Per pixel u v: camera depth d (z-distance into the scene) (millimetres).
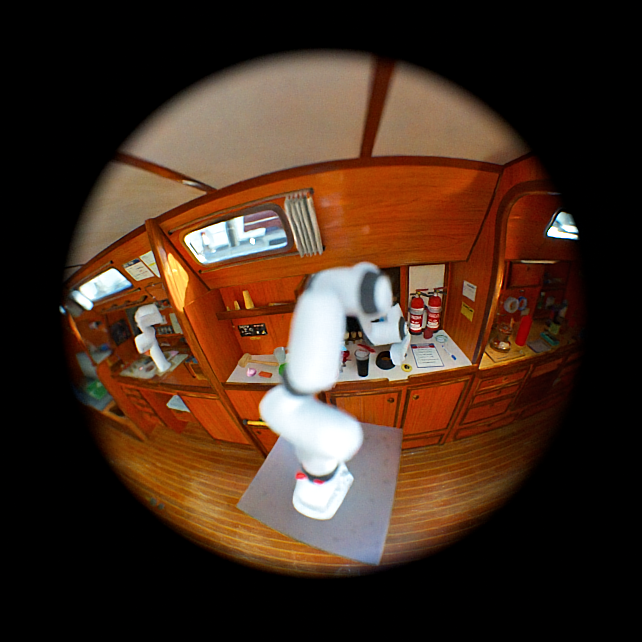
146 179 346
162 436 1519
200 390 1076
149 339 1112
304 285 849
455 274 1000
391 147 452
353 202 656
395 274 1284
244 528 828
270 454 623
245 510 423
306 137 383
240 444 1470
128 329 1523
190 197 571
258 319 1189
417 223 717
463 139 356
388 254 864
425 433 1087
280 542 755
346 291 402
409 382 882
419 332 1173
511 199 463
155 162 299
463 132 323
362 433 668
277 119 296
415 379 872
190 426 1678
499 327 926
